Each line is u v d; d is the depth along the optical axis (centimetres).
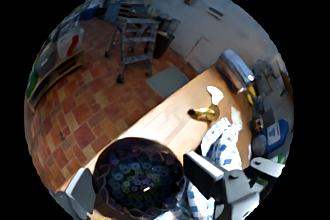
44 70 39.0
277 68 28.4
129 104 115.2
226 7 45.7
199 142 17.5
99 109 99.2
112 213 7.4
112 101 108.6
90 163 9.9
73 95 90.6
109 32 164.6
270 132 20.6
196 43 152.6
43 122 56.6
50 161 46.2
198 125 18.9
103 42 142.9
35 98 44.0
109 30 169.1
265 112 50.3
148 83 136.9
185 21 135.6
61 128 71.4
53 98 74.3
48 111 65.7
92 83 106.4
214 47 140.9
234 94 33.9
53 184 29.8
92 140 84.4
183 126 17.5
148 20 80.8
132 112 112.8
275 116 33.4
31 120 35.4
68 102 84.9
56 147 59.9
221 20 86.9
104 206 7.6
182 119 18.0
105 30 165.0
